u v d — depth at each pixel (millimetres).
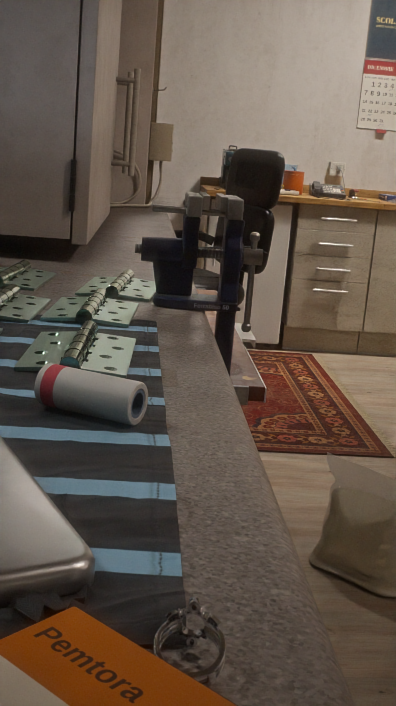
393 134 5221
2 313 659
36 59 918
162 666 182
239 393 966
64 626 194
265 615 273
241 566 304
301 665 248
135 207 1834
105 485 363
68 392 441
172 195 5223
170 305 760
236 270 756
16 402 460
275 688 236
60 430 425
